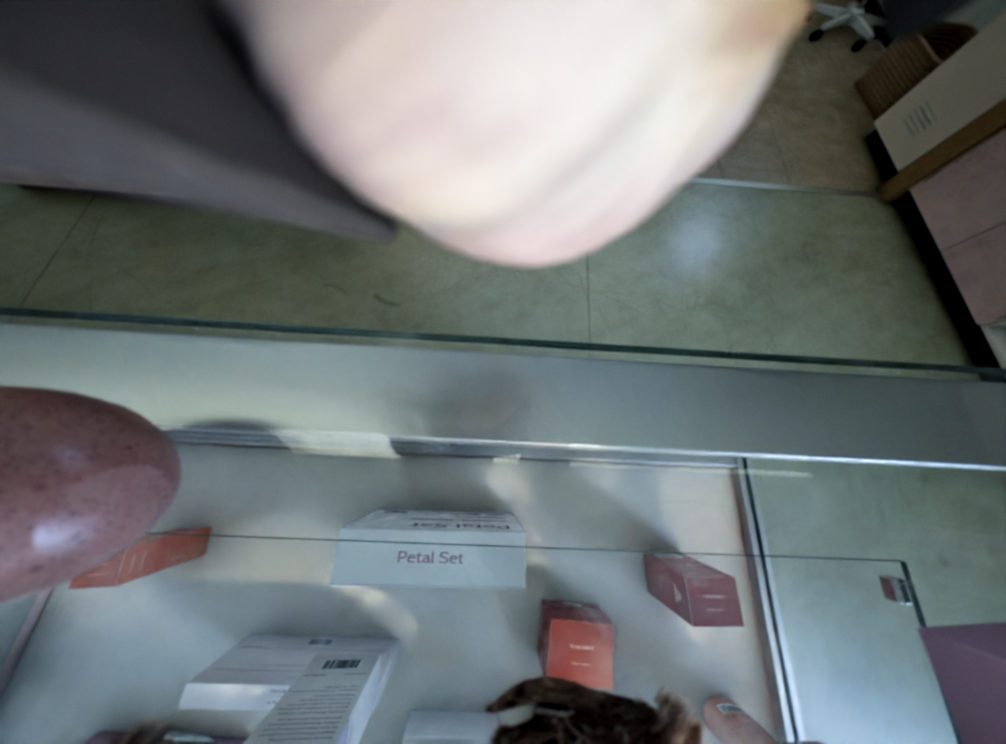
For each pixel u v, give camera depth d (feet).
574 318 3.885
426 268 4.016
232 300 3.719
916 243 4.618
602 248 4.276
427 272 3.996
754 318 4.026
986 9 5.082
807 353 3.894
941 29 5.204
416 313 3.791
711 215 4.588
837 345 3.956
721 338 3.901
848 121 5.514
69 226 3.942
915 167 4.509
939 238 4.228
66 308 3.575
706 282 4.177
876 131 5.240
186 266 3.840
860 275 4.358
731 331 3.943
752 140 5.203
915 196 4.513
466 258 4.101
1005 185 3.714
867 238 4.600
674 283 4.144
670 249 4.333
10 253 3.771
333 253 4.017
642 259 4.249
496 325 3.795
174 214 4.088
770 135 5.271
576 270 4.130
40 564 0.211
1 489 0.198
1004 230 3.691
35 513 0.204
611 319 3.908
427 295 3.883
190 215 4.097
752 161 5.029
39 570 0.213
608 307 3.965
